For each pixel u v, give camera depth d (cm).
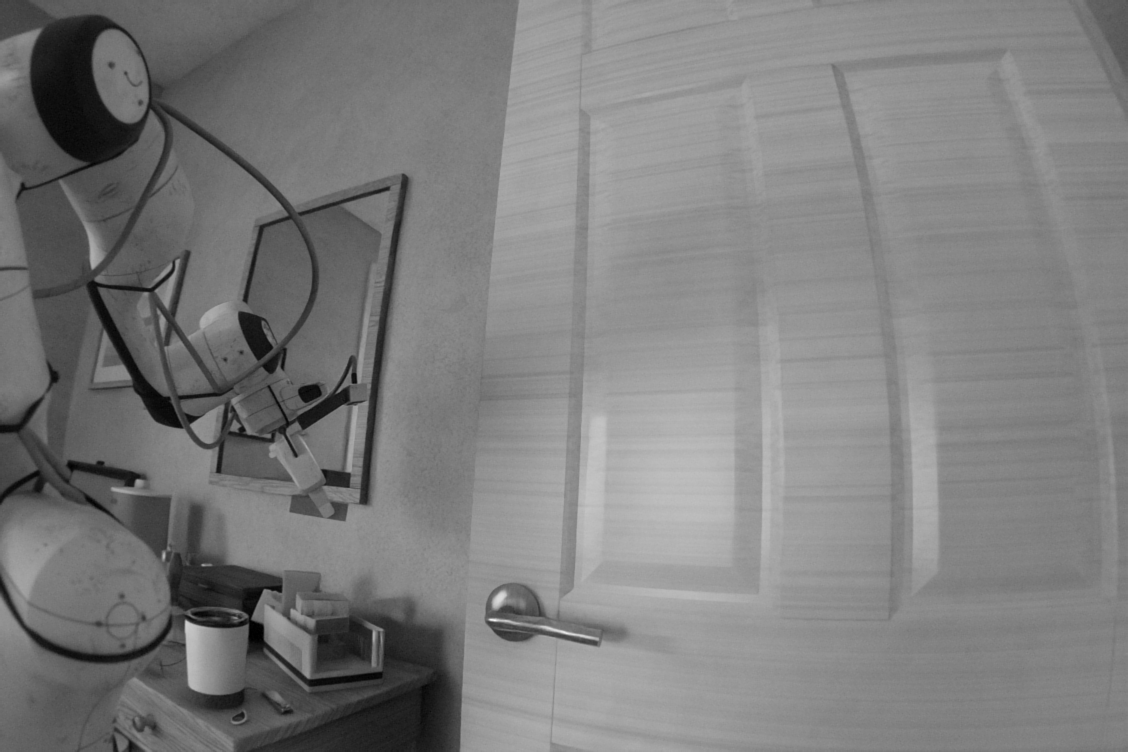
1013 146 43.1
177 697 57.5
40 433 29.1
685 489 51.8
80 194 36.7
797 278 51.0
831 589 43.6
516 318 64.1
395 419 105.6
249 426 68.9
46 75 23.1
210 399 59.8
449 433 100.0
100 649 21.5
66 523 23.4
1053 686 32.4
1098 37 47.5
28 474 28.4
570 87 68.7
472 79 119.4
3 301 22.9
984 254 43.1
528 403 61.0
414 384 105.6
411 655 93.2
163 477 135.5
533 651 54.3
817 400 47.9
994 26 44.9
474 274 105.6
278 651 78.7
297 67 155.1
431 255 111.2
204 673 57.5
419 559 96.8
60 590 20.6
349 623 87.4
